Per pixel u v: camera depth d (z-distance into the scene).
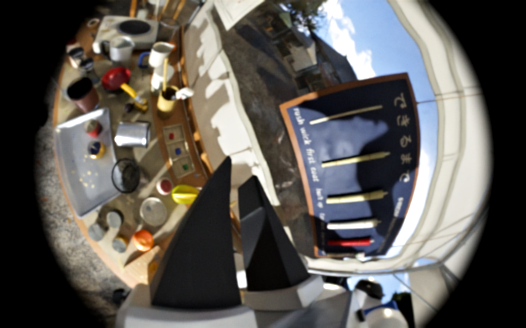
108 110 0.107
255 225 0.061
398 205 0.139
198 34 0.308
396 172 0.137
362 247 0.228
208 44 0.327
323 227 0.301
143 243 0.152
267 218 0.059
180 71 0.344
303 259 0.210
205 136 0.533
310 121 0.230
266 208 0.065
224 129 0.430
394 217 0.148
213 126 0.461
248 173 0.461
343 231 0.262
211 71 0.366
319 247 0.338
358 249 0.239
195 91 0.486
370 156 0.166
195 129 0.385
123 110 0.165
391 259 0.157
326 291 0.143
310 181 0.280
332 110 0.194
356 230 0.234
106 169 0.120
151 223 0.218
